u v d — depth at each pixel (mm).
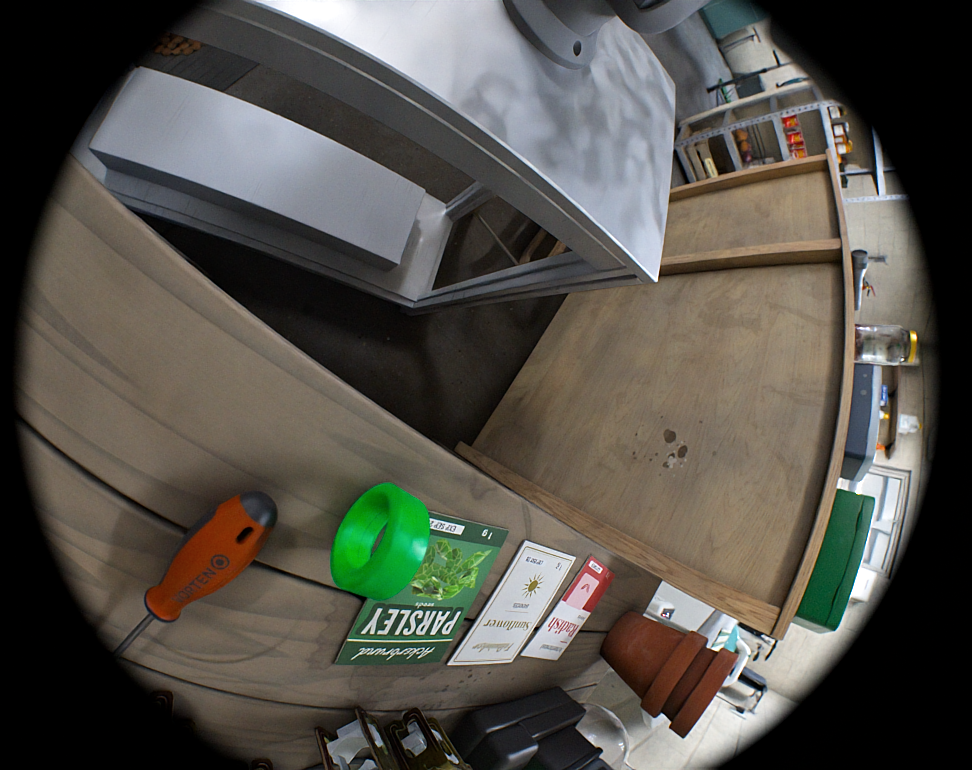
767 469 468
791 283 620
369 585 103
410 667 172
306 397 128
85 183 66
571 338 1119
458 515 179
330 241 634
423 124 184
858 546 277
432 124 182
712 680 212
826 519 320
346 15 118
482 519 190
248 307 718
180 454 101
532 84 191
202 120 417
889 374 1721
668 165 309
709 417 612
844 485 1712
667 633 294
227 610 111
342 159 581
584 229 261
